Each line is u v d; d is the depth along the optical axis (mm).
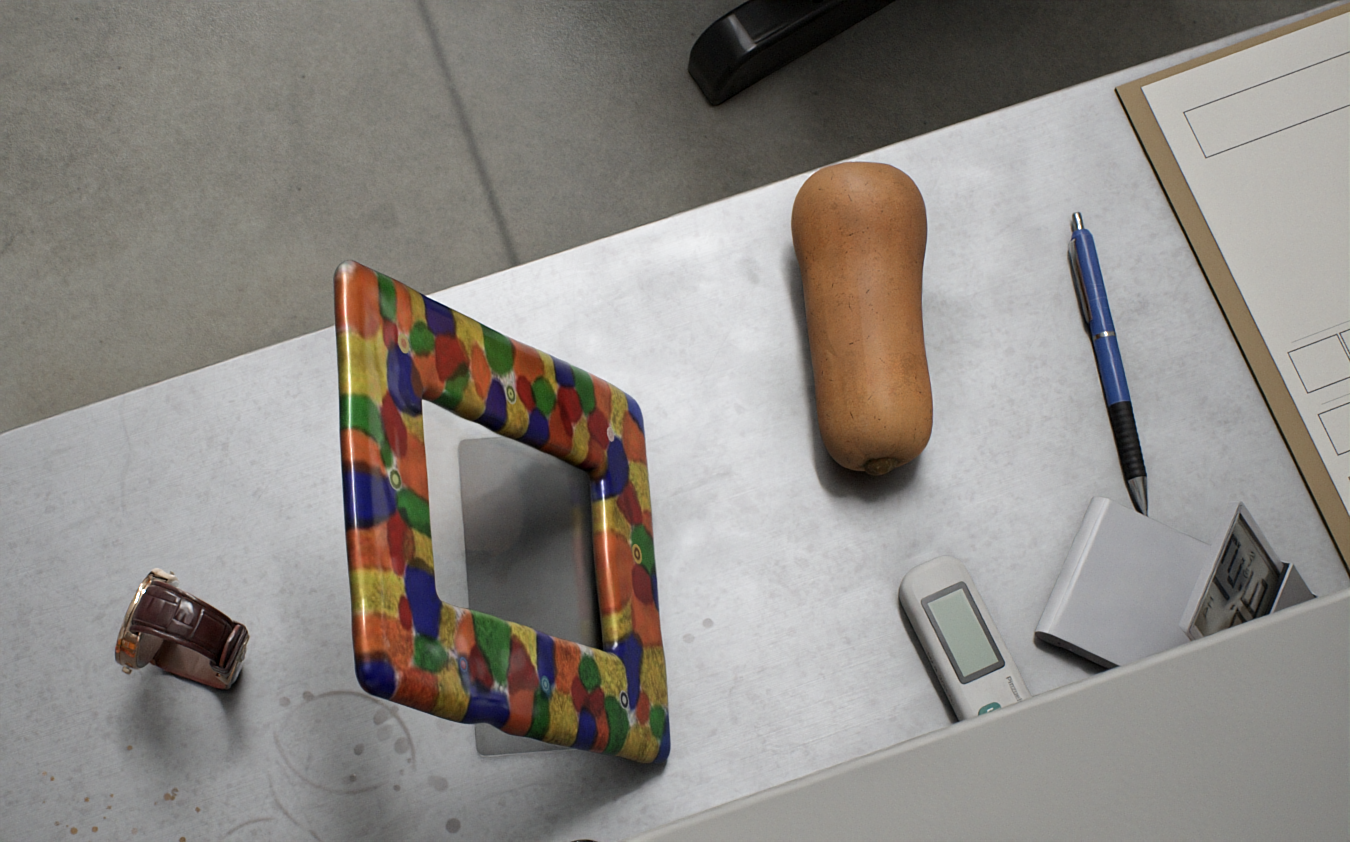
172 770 1024
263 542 1051
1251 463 1062
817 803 297
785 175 2071
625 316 1080
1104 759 299
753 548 1051
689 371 1073
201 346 2028
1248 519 978
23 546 1050
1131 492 1058
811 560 1049
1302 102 1104
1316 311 1077
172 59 2099
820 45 2104
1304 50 1111
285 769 1024
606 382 1036
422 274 2046
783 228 1091
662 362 1074
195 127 2082
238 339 2030
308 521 1054
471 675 886
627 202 2064
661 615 1043
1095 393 1070
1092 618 1029
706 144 2079
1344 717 300
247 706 1031
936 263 1087
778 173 2071
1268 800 298
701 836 296
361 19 2110
